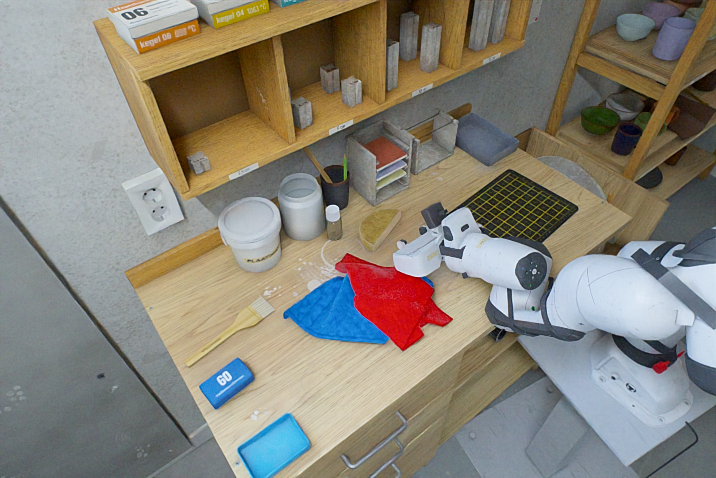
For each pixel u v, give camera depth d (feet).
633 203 5.326
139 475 5.069
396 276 3.448
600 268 2.204
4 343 3.137
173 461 5.433
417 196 4.203
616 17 5.706
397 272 3.480
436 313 3.371
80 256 3.220
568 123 6.528
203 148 3.038
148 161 3.113
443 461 5.401
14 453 3.776
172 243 3.633
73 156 2.803
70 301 3.257
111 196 3.100
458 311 3.398
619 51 5.210
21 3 2.243
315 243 3.865
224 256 3.798
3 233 2.714
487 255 2.870
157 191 3.258
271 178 3.857
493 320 3.094
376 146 4.068
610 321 2.101
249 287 3.587
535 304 3.031
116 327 3.789
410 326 3.255
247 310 3.423
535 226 3.911
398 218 3.973
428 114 4.608
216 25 2.346
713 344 1.873
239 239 3.332
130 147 2.982
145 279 3.603
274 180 3.890
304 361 3.169
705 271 1.889
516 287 2.790
